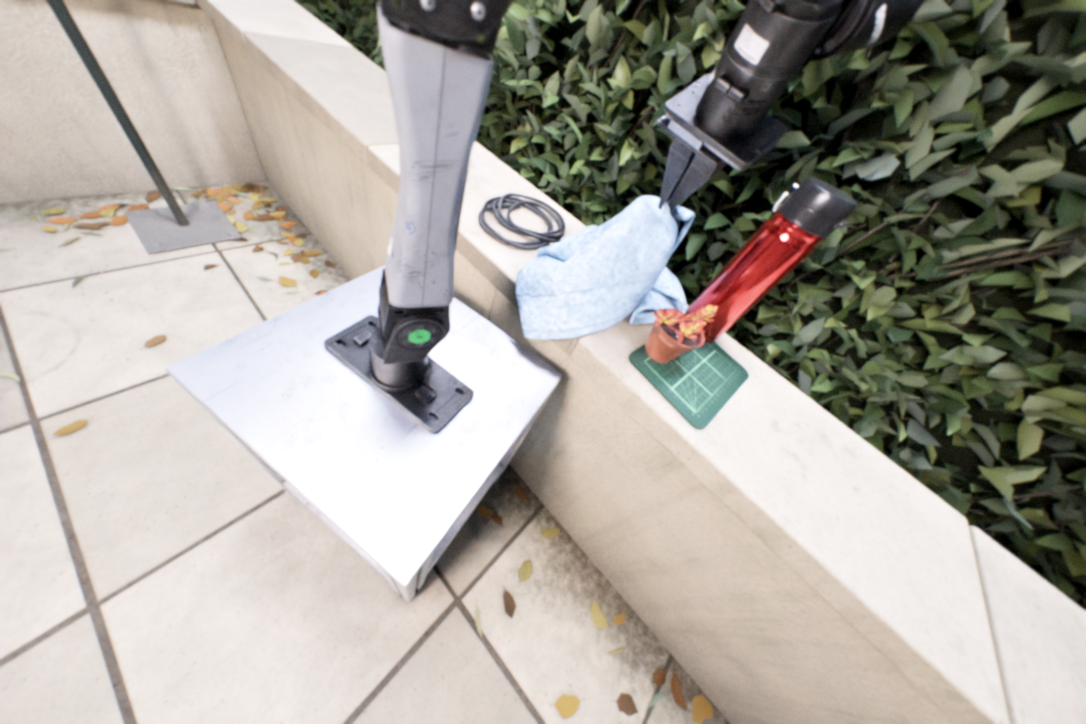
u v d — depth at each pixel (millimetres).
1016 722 300
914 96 489
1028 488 629
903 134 551
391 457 353
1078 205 418
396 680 567
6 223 866
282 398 358
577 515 725
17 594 507
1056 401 512
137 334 791
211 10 835
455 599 659
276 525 647
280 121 920
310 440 340
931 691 321
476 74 180
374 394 391
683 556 537
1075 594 591
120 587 541
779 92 272
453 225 250
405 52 163
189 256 971
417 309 305
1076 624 391
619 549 665
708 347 513
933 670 311
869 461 463
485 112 1121
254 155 1201
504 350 493
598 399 514
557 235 578
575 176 995
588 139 783
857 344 597
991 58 433
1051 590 413
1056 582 574
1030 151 445
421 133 192
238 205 1156
